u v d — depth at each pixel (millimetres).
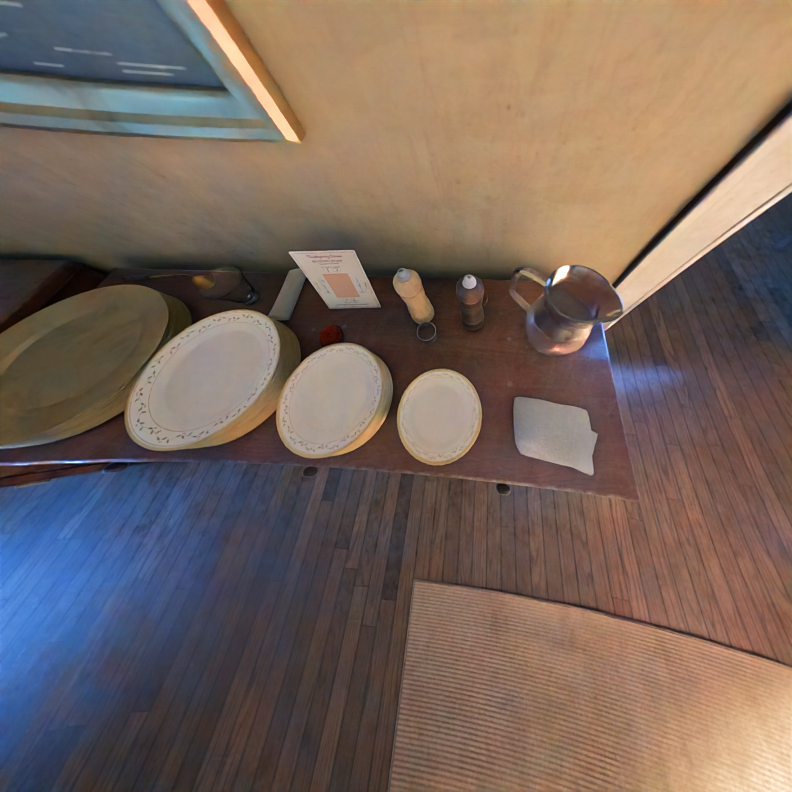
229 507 1256
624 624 1023
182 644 1092
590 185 466
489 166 446
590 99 351
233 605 1119
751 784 910
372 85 355
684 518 1141
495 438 551
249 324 622
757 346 1439
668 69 322
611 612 1039
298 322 707
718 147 399
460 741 946
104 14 327
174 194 570
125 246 769
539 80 336
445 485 1228
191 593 1147
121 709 1051
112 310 692
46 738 1051
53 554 1251
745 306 1543
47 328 676
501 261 694
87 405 577
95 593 1182
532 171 449
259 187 530
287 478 1286
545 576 1083
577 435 519
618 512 1155
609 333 1511
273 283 771
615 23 291
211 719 1016
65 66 379
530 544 1124
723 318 1517
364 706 989
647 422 1299
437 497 1210
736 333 1475
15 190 608
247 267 826
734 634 1016
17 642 1153
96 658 1107
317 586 1117
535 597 1061
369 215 575
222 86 371
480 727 952
